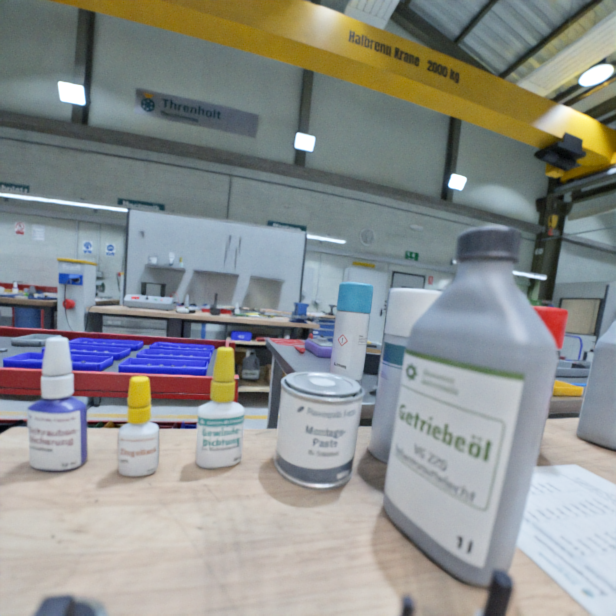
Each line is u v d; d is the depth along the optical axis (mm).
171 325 2386
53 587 138
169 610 135
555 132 5251
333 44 4059
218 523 197
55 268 4946
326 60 4166
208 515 203
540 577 170
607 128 5576
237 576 158
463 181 6240
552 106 5158
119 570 153
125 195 5068
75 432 231
